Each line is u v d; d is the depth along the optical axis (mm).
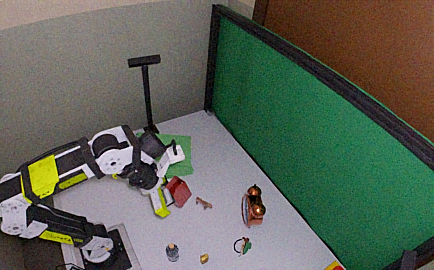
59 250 1283
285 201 949
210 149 1113
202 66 1290
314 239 834
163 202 554
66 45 840
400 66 564
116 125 1216
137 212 843
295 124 808
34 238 1299
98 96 1059
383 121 505
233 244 799
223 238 812
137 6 907
